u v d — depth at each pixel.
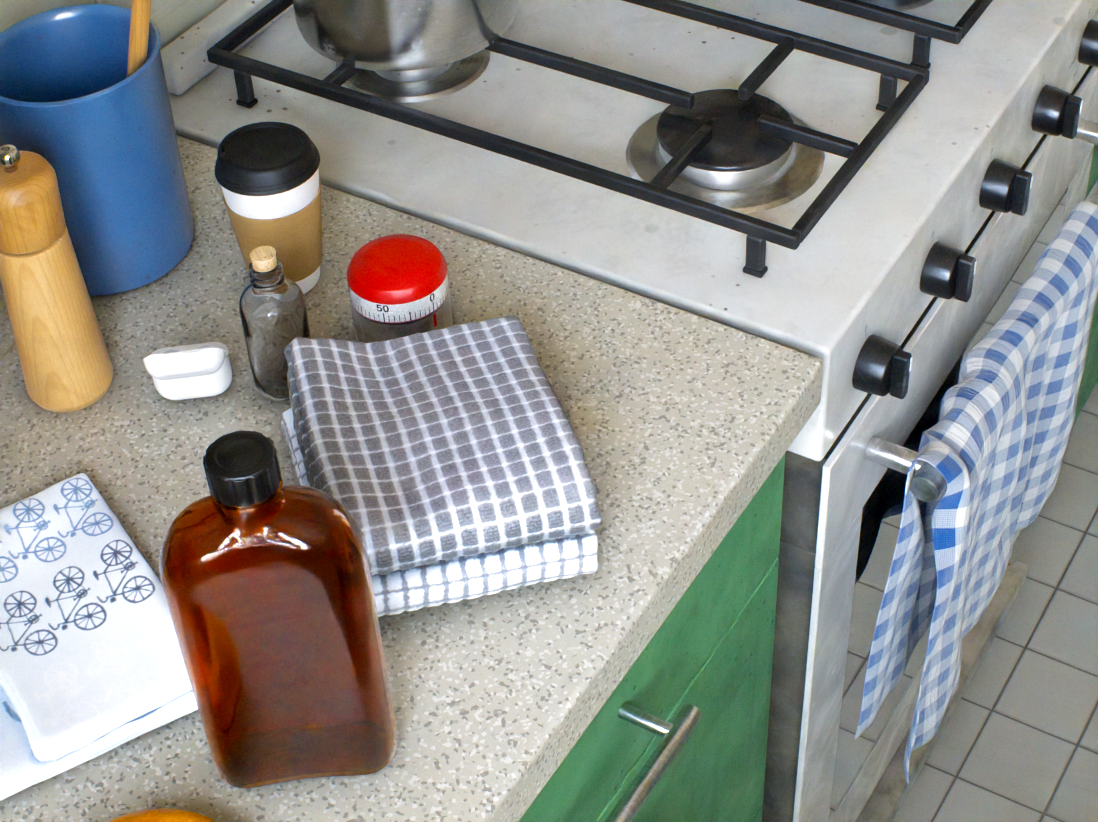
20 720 0.956
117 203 1.172
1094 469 2.318
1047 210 1.565
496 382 1.047
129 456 1.108
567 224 1.266
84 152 1.139
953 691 1.468
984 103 1.353
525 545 1.000
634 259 1.235
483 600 1.014
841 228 1.250
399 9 1.300
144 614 0.992
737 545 1.188
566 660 0.980
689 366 1.145
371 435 1.012
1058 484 2.302
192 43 1.405
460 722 0.954
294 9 1.370
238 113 1.384
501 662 0.981
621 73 1.325
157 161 1.180
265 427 1.122
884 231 1.246
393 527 0.963
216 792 0.927
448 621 1.004
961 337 1.436
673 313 1.182
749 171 1.273
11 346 1.188
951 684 1.432
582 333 1.172
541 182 1.302
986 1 1.384
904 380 1.219
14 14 1.275
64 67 1.218
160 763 0.941
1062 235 1.440
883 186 1.283
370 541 0.960
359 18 1.310
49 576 1.021
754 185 1.289
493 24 1.347
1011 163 1.422
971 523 1.320
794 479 1.273
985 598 1.515
